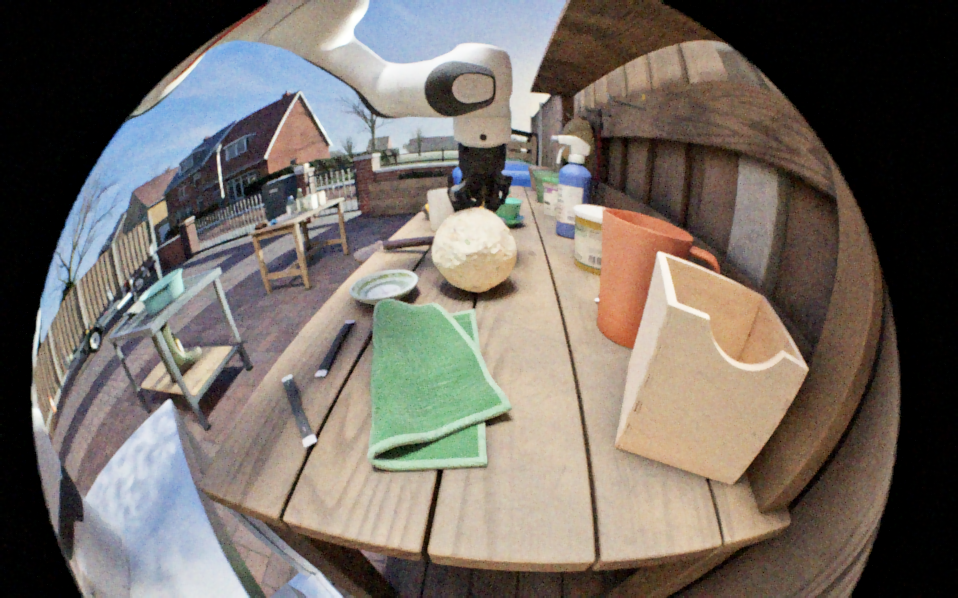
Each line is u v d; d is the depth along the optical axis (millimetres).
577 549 186
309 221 4784
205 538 202
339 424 271
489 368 321
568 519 203
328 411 286
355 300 443
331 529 199
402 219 4073
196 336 2083
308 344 366
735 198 261
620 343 346
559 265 525
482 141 364
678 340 167
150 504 212
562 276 489
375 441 232
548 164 2157
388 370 288
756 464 195
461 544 194
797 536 155
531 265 521
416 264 537
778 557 176
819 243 118
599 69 469
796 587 120
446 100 261
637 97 375
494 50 234
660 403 200
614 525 196
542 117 2231
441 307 382
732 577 251
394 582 625
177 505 221
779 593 146
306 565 703
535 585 614
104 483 208
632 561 179
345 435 262
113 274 3431
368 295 432
